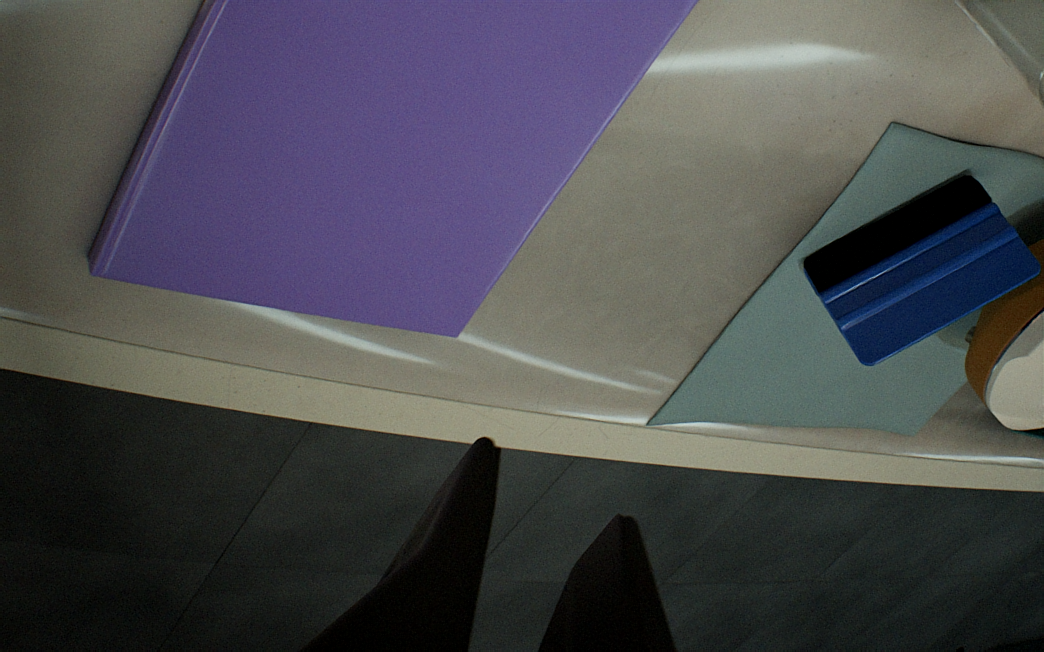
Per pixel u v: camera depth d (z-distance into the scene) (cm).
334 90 41.5
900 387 76.8
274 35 38.9
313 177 43.6
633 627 13.5
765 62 51.9
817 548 323.5
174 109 38.8
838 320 59.3
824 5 51.2
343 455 206.2
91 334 44.5
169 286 43.6
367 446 207.5
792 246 61.6
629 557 14.8
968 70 58.5
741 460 74.2
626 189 53.3
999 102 61.4
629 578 14.3
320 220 45.1
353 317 49.3
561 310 56.8
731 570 308.6
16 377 160.0
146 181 40.1
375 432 205.9
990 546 388.4
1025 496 370.7
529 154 47.8
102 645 212.6
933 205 62.6
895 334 58.6
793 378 70.1
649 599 14.1
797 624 357.9
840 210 61.1
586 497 251.3
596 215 53.5
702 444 70.7
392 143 44.3
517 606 271.7
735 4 48.9
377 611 10.8
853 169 59.6
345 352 52.0
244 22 38.0
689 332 62.5
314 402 53.2
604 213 53.6
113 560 197.1
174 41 38.2
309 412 53.5
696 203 56.0
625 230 55.0
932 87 58.1
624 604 13.9
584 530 260.5
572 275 55.4
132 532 194.3
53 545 187.1
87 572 196.0
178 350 47.3
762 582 323.4
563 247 53.9
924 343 74.4
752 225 58.9
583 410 63.0
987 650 481.8
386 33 41.0
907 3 53.4
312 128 42.1
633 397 64.3
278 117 41.1
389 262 48.2
